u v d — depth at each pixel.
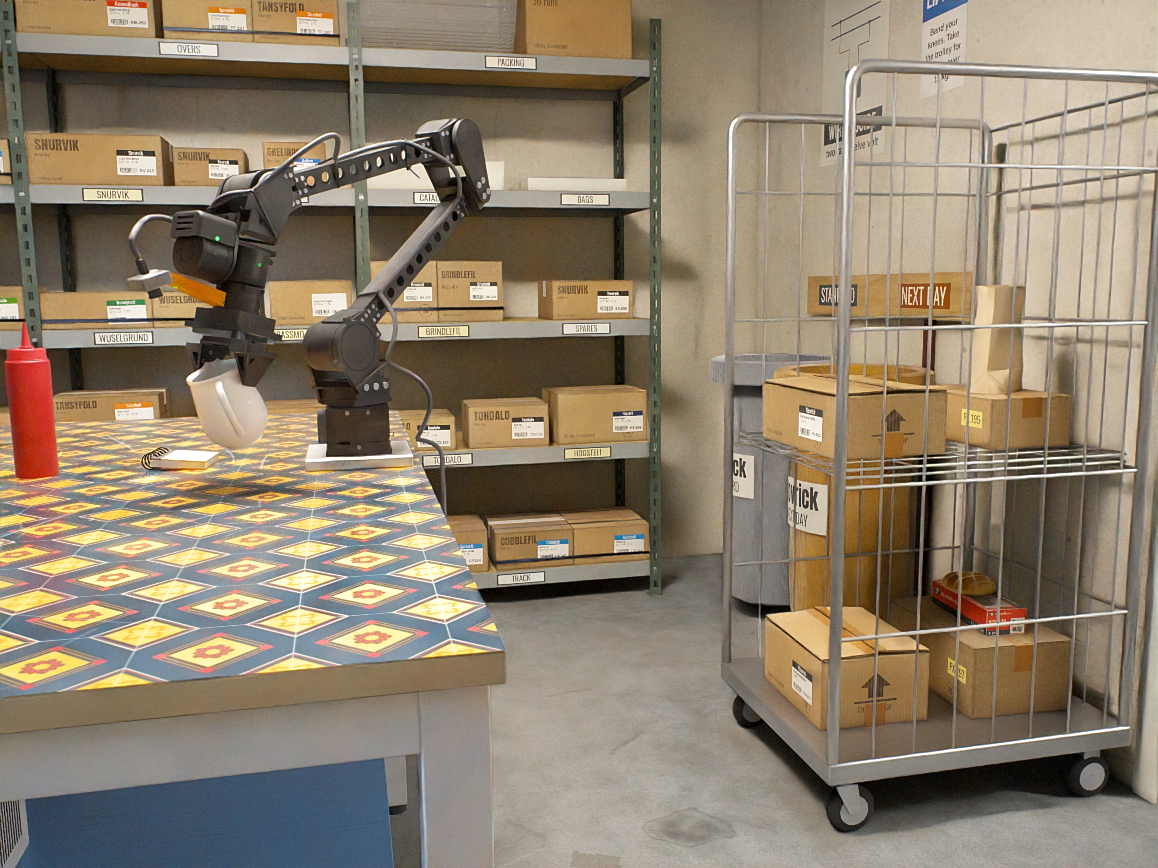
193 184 3.078
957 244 2.722
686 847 1.980
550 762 2.340
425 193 3.225
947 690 2.248
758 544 3.233
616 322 3.433
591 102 3.786
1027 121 2.330
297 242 3.609
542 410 3.434
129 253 3.486
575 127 3.785
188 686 0.637
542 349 3.872
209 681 0.639
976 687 2.151
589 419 3.483
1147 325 2.003
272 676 0.648
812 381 2.226
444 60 3.185
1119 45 2.137
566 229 3.830
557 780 2.254
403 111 3.633
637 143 3.848
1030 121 2.321
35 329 3.024
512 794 2.194
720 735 2.471
